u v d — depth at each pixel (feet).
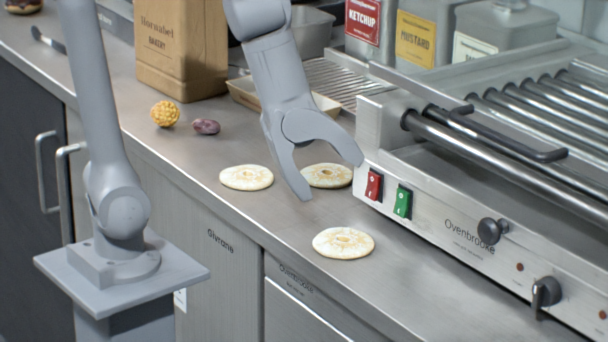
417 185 4.679
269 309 5.146
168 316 4.785
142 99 6.274
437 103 4.465
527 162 4.485
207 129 5.792
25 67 6.874
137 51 6.454
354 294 4.444
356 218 5.016
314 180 5.307
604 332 3.988
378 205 4.953
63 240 6.746
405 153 4.936
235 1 4.336
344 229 4.866
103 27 7.413
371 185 4.917
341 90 6.340
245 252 5.201
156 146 5.688
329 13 7.478
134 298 4.477
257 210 5.067
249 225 5.006
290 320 5.012
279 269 4.981
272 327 5.165
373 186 4.907
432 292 4.449
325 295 4.718
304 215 5.032
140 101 6.246
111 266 4.538
